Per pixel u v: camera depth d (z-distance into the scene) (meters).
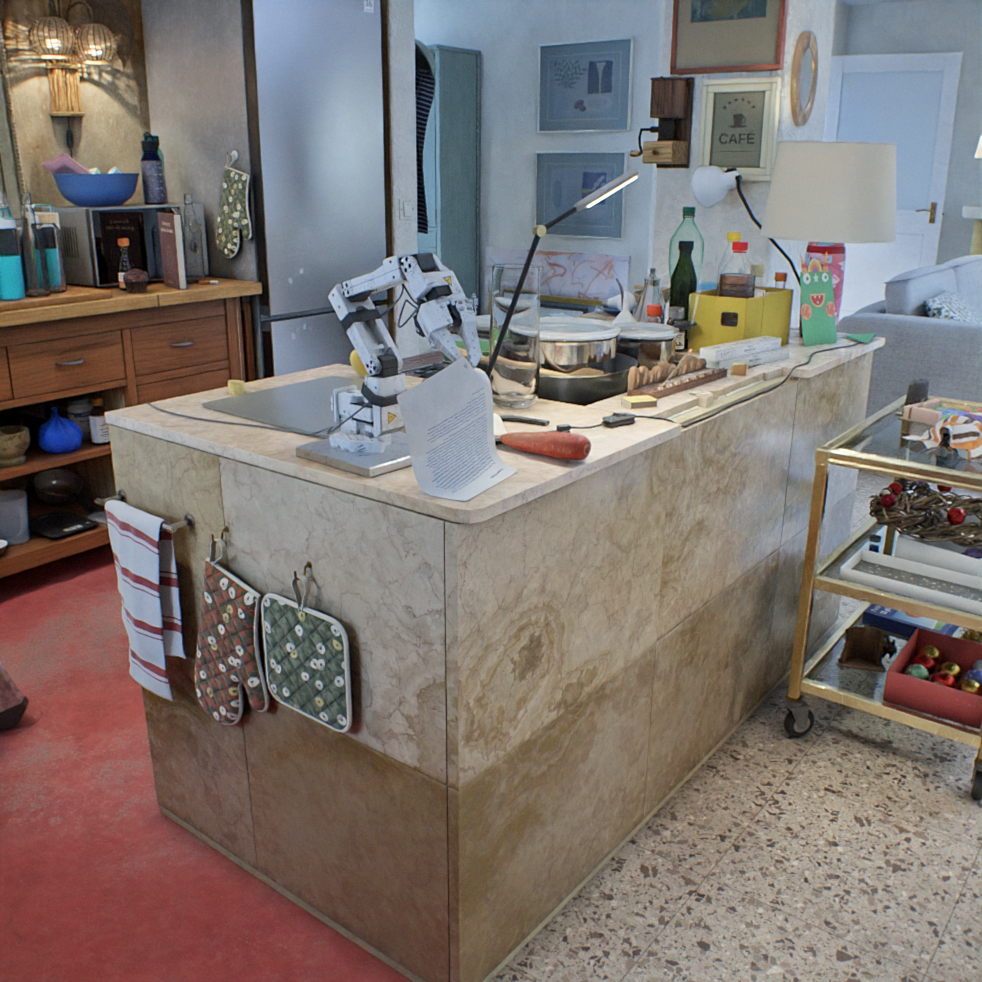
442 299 1.255
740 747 2.176
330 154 3.425
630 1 5.062
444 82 5.525
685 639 1.878
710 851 1.838
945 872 1.772
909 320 3.883
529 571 1.370
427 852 1.419
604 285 5.563
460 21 5.755
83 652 2.585
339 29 3.337
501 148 5.806
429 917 1.458
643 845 1.856
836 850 1.837
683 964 1.569
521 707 1.429
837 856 1.820
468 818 1.376
